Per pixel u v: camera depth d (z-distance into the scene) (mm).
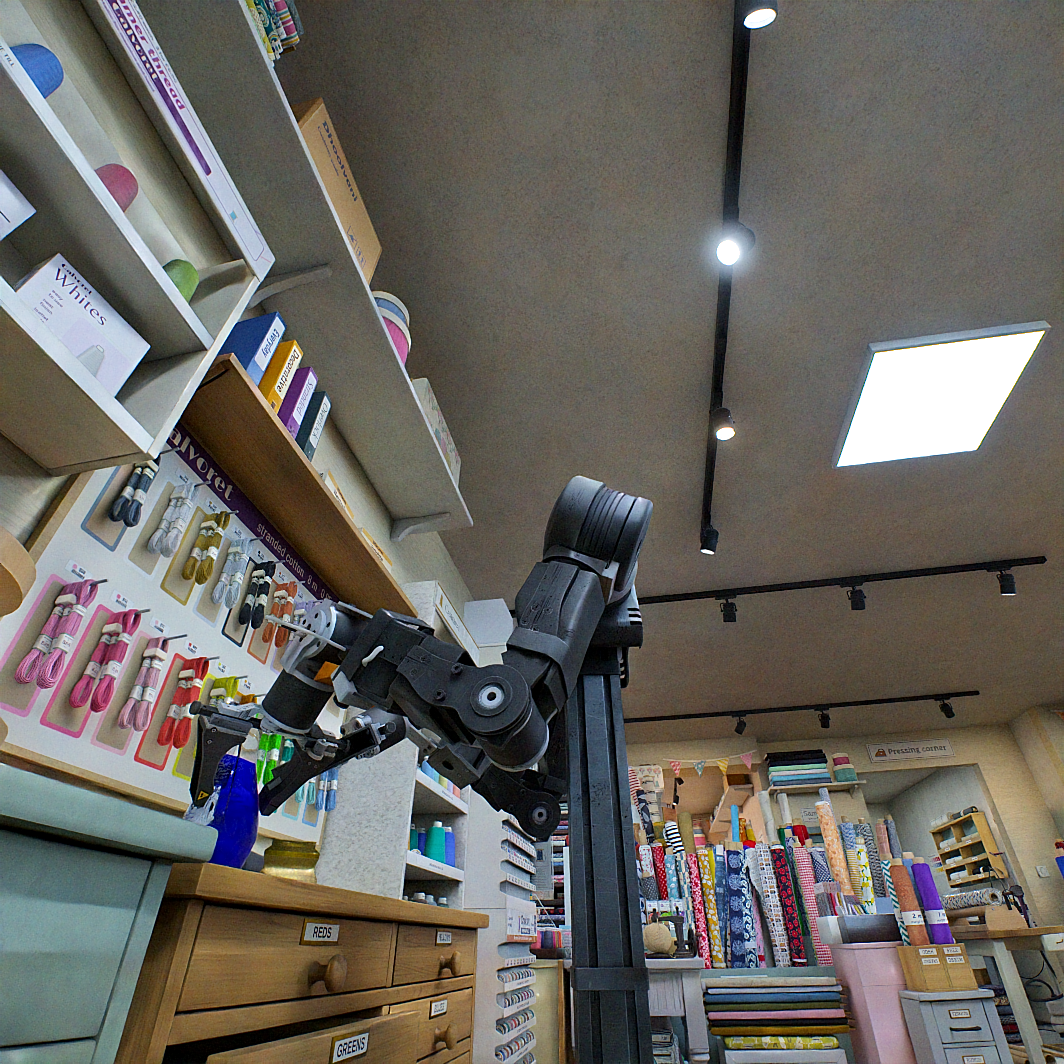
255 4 913
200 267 1068
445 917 850
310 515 1174
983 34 1200
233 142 993
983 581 3122
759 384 2031
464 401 2102
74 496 739
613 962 460
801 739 5497
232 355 868
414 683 457
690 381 2024
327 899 550
